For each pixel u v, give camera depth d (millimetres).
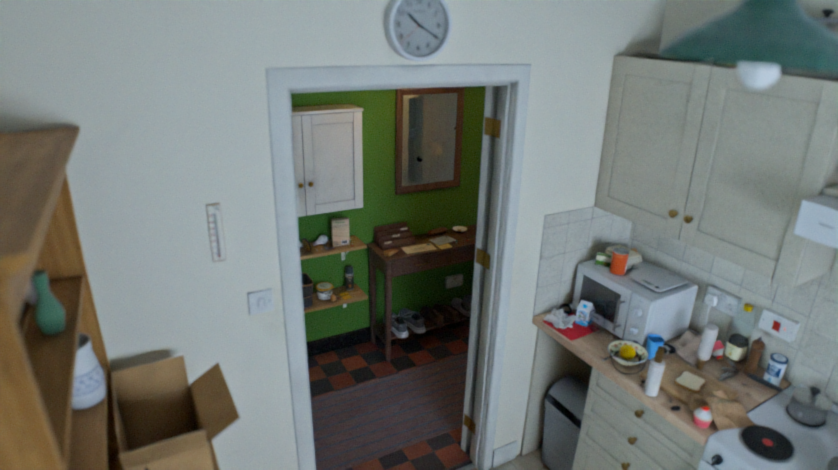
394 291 3944
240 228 1742
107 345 1652
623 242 2726
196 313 1764
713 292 2304
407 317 3852
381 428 3092
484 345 2554
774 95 1703
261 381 1972
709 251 2012
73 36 1341
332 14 1654
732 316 2235
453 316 3889
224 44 1533
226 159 1648
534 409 2810
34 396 705
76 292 1372
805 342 1995
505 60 2020
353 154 3212
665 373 2110
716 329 2078
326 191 3208
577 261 2596
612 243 2684
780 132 1706
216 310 1795
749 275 2178
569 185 2406
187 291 1724
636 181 2288
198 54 1508
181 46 1479
